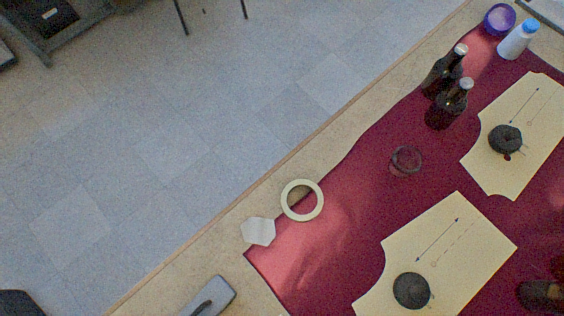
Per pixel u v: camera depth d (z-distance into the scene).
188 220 1.692
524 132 0.870
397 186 0.823
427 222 0.792
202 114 1.895
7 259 1.629
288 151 1.818
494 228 0.787
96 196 1.735
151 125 1.873
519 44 0.896
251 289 0.744
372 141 0.864
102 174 1.776
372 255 0.768
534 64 0.941
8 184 1.758
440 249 0.771
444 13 2.137
